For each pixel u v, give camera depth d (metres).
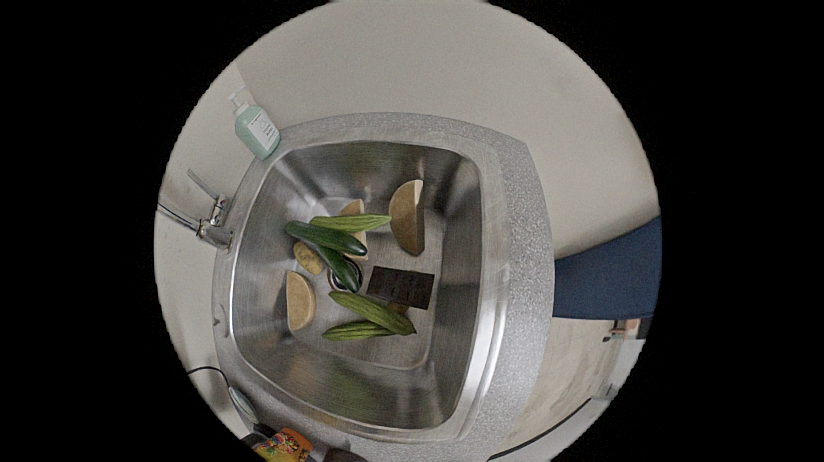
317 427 0.100
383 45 0.101
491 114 0.204
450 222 0.323
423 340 0.297
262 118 0.144
